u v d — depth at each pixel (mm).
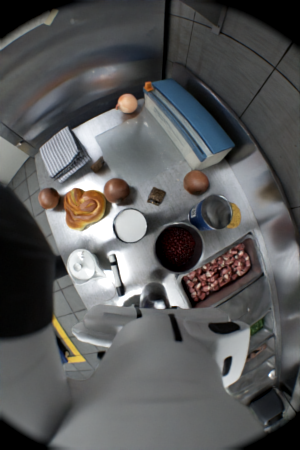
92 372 1223
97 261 386
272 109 172
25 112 291
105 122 443
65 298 1284
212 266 450
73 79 281
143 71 351
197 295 451
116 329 132
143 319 104
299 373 205
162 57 299
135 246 416
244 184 389
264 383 360
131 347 63
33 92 243
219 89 263
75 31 118
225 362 70
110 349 72
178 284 408
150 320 99
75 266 342
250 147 287
